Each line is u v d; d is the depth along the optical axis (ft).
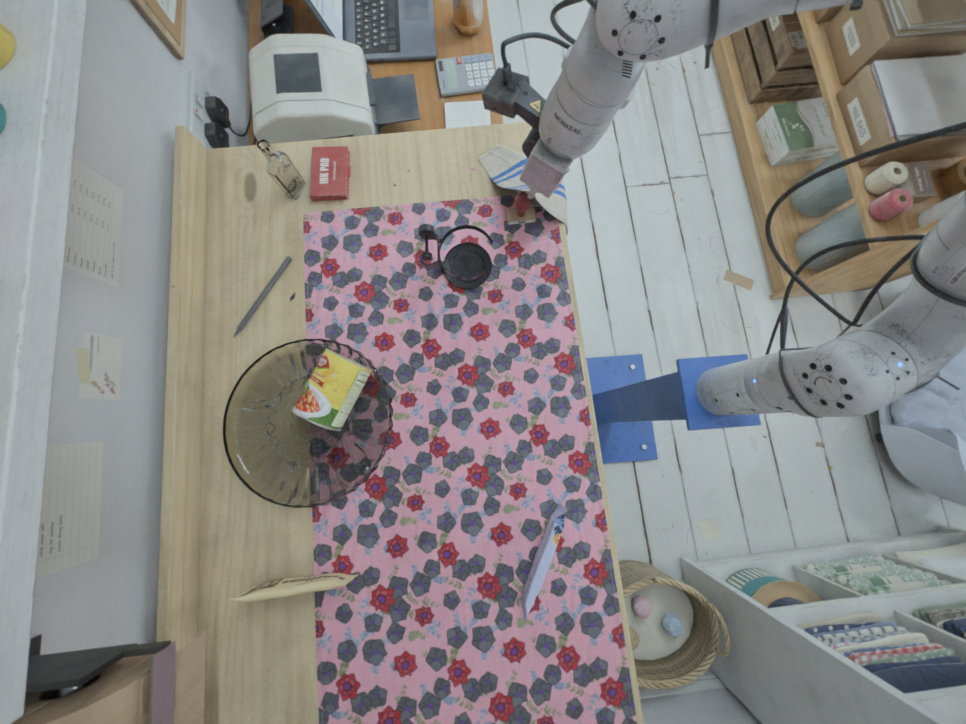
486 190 2.399
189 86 2.497
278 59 2.536
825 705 2.827
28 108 0.868
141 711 1.207
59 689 1.190
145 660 1.315
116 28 1.988
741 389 2.077
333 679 1.910
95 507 1.622
